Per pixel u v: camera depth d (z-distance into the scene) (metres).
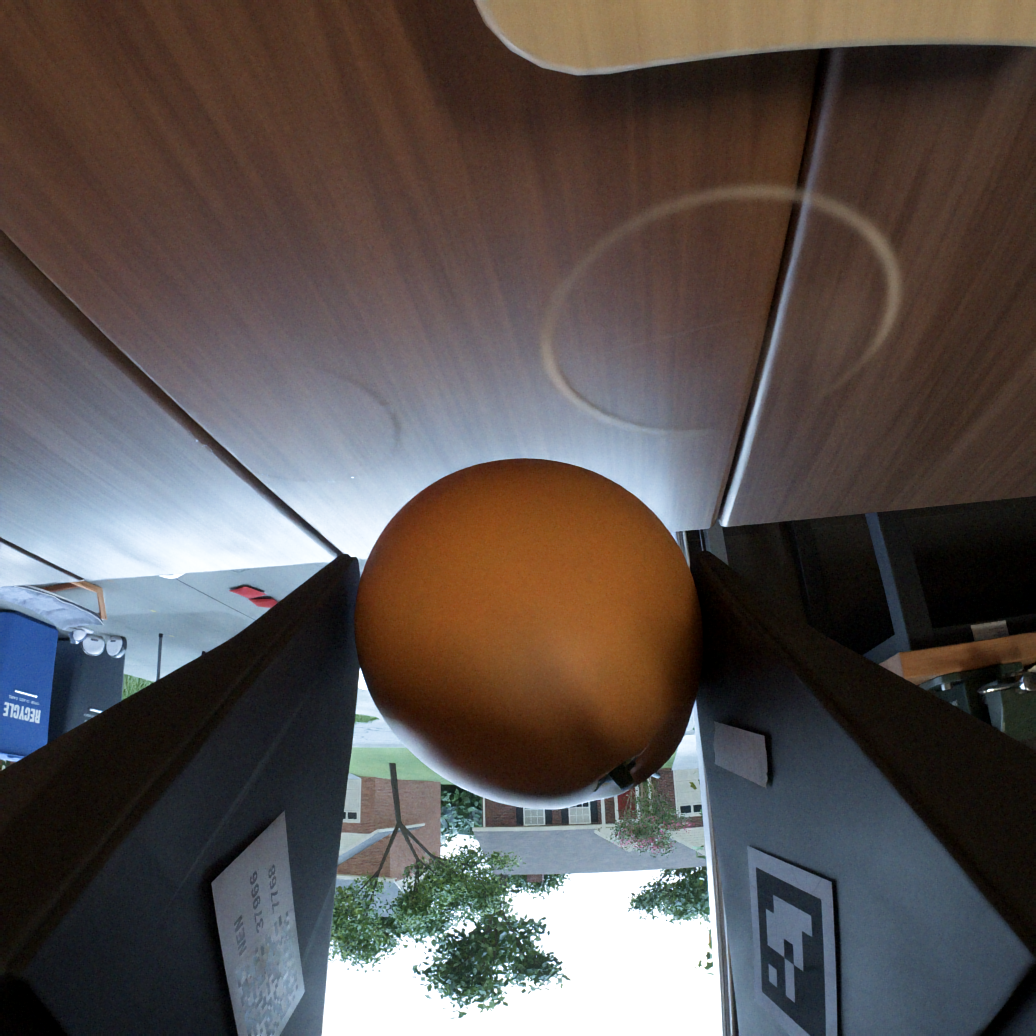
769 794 0.061
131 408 0.132
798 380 0.133
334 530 0.200
